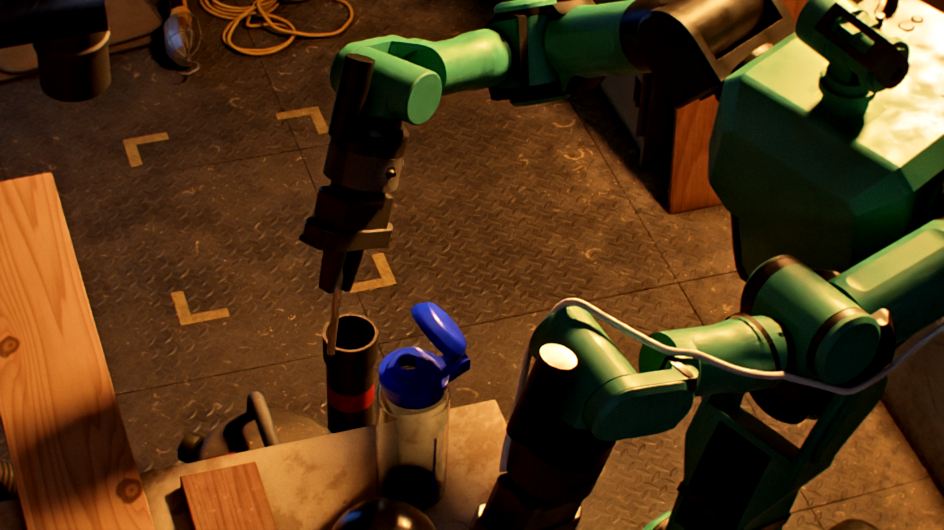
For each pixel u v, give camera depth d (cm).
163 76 427.9
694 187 397.3
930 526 340.3
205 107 420.3
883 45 195.2
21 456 228.5
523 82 240.0
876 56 195.2
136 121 416.0
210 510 223.6
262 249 387.6
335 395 282.1
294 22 444.3
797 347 186.4
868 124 205.1
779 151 207.3
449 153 411.5
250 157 408.4
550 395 173.4
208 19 444.2
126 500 224.2
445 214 397.2
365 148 224.2
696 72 218.1
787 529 339.0
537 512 182.5
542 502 182.4
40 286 249.9
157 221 392.6
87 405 234.9
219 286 379.3
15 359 240.1
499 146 413.8
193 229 391.2
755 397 239.4
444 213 397.4
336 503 227.6
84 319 245.8
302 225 393.2
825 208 205.5
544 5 239.5
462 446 234.9
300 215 395.4
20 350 241.3
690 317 377.5
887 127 204.8
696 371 177.4
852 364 186.7
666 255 390.4
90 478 226.4
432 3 451.6
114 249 386.1
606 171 409.0
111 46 433.6
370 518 213.1
